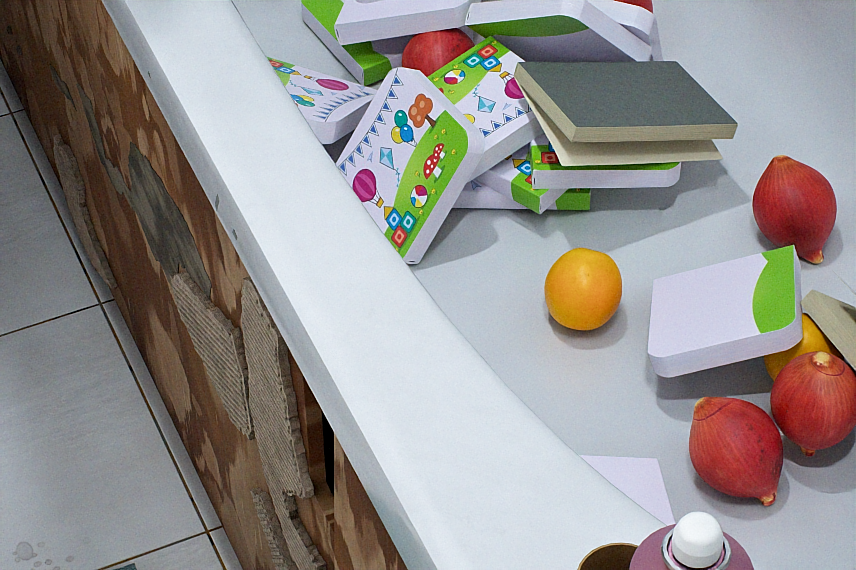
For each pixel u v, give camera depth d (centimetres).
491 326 180.5
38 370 204.0
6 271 212.7
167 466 196.1
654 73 188.7
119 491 194.2
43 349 205.8
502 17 190.0
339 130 189.0
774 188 182.1
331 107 190.8
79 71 187.2
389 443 122.5
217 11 148.3
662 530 91.7
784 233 182.3
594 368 177.3
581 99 181.1
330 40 203.1
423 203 182.0
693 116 183.6
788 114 196.6
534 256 186.0
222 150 138.9
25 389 202.4
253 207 135.4
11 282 211.7
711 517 88.6
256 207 135.4
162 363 194.5
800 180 181.8
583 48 190.7
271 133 140.0
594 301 175.7
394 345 127.5
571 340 179.4
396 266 131.9
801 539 165.4
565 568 116.5
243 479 174.0
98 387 202.5
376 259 132.3
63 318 208.5
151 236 178.6
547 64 185.1
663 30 206.1
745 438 163.6
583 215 189.4
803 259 185.6
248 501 175.0
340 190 136.4
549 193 185.4
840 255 185.8
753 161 193.8
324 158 138.5
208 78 143.6
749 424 164.1
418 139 182.9
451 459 121.6
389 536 128.8
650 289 183.3
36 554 189.5
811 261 184.6
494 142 184.0
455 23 194.6
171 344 186.5
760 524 166.4
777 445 165.0
